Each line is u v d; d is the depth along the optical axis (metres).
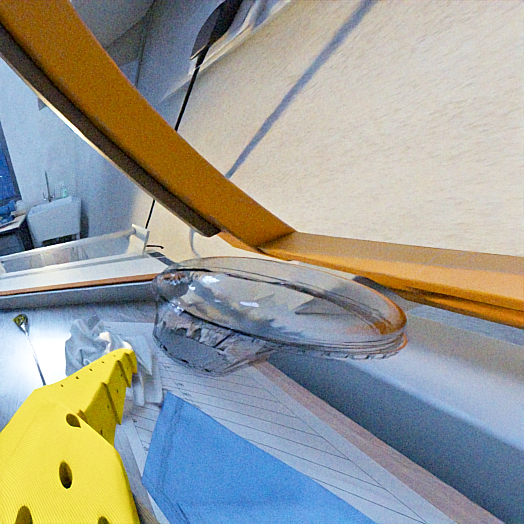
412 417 0.144
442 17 0.181
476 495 0.140
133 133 0.144
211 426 0.148
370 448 0.139
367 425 0.161
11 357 0.261
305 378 0.179
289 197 0.244
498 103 0.168
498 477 0.133
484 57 0.171
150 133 0.143
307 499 0.115
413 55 0.188
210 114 0.317
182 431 0.150
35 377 0.222
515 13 0.166
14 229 1.311
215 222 0.182
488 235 0.175
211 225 0.191
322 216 0.226
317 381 0.173
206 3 0.295
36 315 0.326
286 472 0.127
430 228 0.187
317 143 0.223
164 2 0.404
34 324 0.306
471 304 0.136
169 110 0.396
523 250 0.169
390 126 0.194
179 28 0.369
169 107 0.396
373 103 0.199
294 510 0.112
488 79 0.170
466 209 0.177
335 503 0.114
